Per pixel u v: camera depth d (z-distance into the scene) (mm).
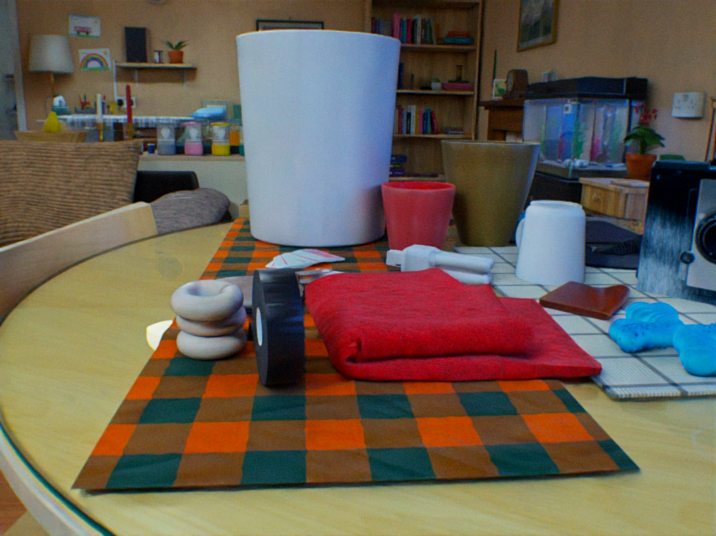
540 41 3668
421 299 556
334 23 5097
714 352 464
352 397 432
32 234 1933
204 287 499
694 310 638
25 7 4850
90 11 4904
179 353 503
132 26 4961
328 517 314
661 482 348
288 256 824
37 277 860
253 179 917
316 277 731
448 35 4939
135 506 318
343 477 337
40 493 326
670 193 668
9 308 796
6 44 6779
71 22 4909
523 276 741
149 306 647
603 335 560
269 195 897
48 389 449
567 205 741
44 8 4866
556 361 476
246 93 887
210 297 469
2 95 6709
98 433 390
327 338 475
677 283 678
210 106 5138
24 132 2350
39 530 734
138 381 450
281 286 419
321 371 475
